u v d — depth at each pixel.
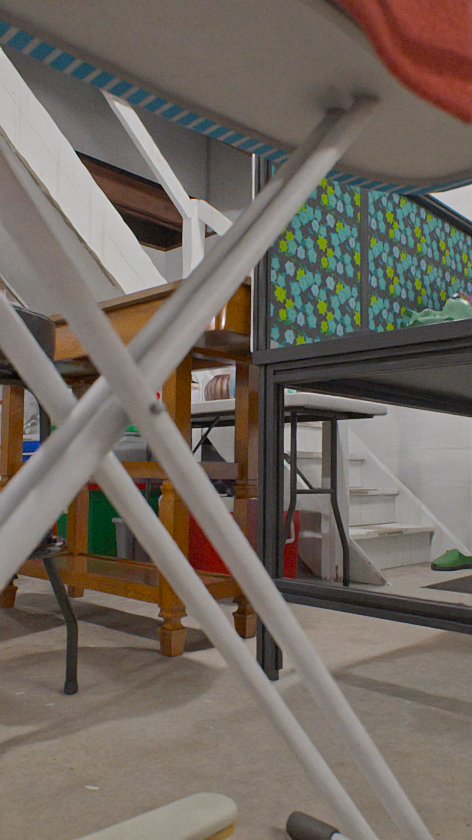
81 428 0.460
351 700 1.367
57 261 0.380
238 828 0.868
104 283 3.375
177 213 4.906
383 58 0.304
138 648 1.752
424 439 3.727
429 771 1.043
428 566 3.416
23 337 0.461
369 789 0.980
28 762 1.057
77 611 2.208
